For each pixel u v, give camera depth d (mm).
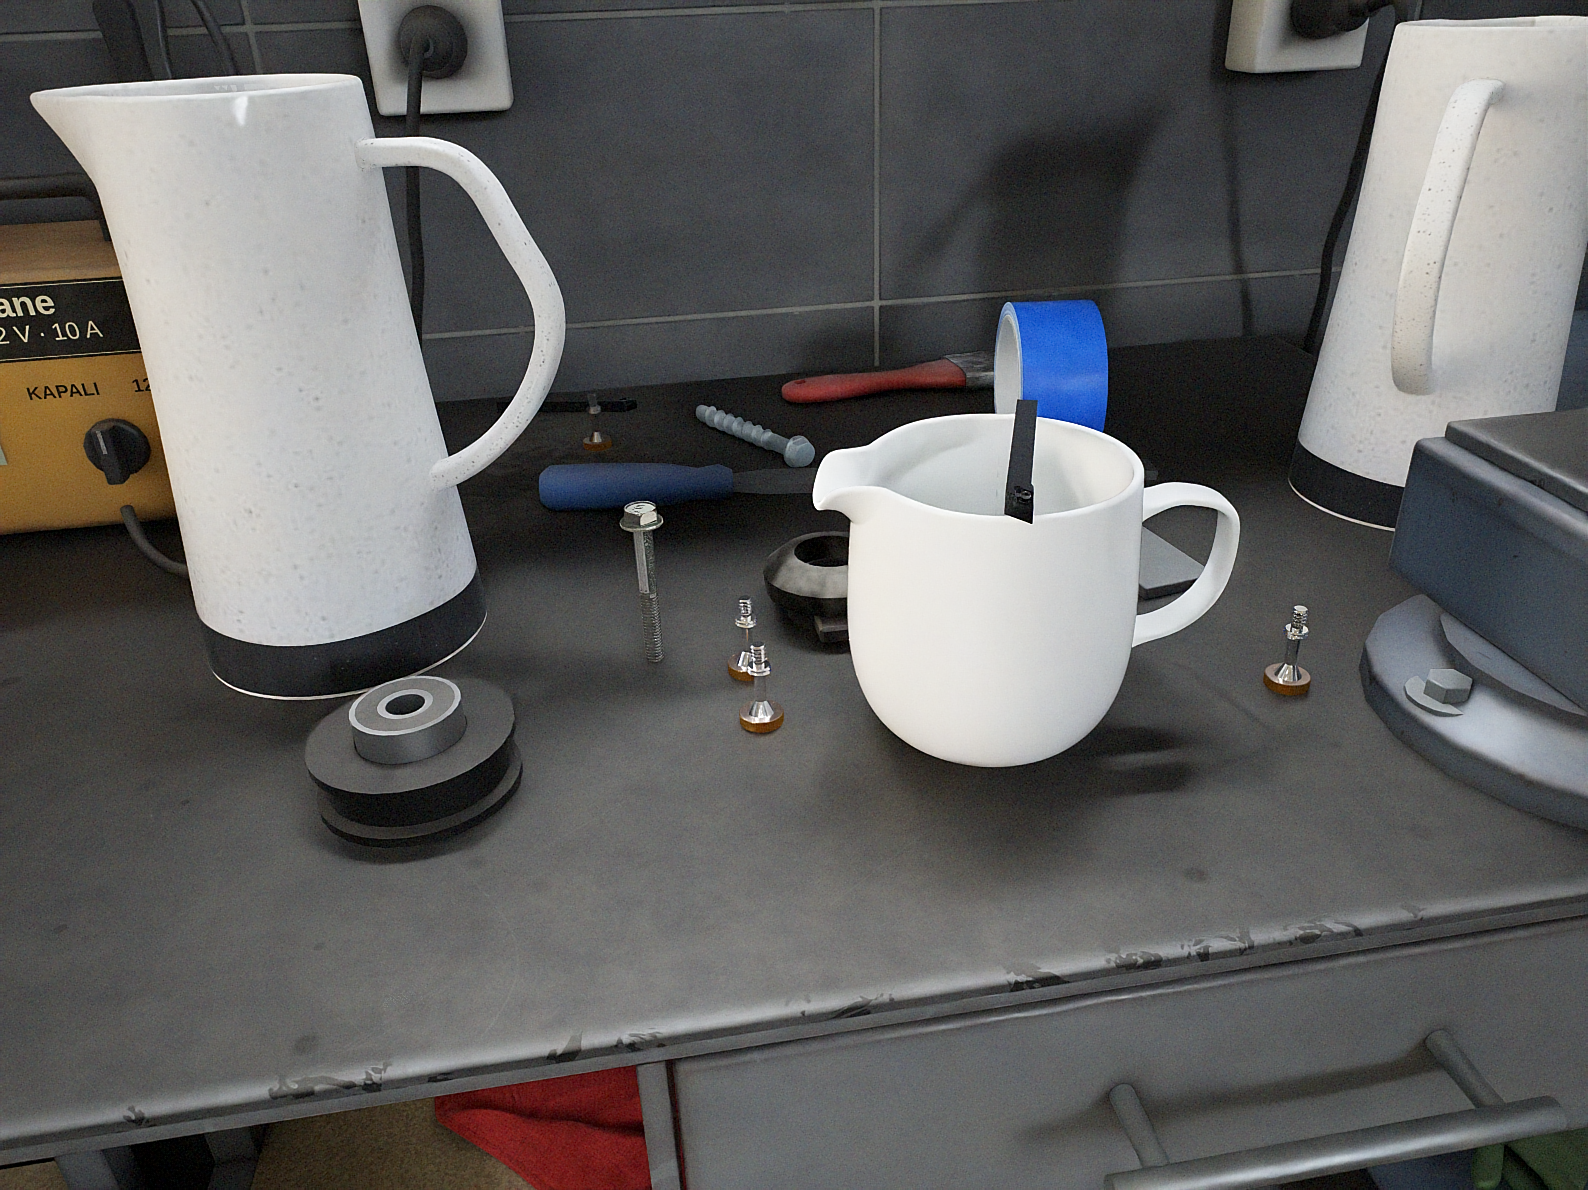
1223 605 556
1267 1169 400
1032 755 427
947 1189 444
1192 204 914
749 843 414
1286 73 880
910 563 398
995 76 846
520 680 516
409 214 701
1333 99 895
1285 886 387
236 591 489
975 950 366
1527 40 517
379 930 382
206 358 447
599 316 877
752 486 674
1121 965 360
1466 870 391
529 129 811
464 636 541
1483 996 445
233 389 451
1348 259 618
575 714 490
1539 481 437
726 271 878
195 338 444
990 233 898
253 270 434
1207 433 758
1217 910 378
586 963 366
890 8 814
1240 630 535
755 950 369
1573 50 516
